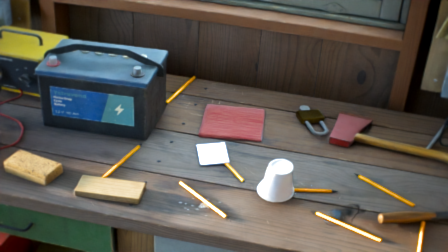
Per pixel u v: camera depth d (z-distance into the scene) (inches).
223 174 74.70
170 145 78.15
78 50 78.11
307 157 77.35
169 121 81.54
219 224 68.93
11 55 81.12
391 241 67.77
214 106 83.26
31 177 72.40
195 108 83.68
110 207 70.21
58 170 72.97
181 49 90.95
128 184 71.80
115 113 76.80
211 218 69.54
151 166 75.30
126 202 70.81
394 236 68.31
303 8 82.42
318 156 77.79
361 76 87.31
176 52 91.42
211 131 79.88
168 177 74.03
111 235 72.40
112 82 74.11
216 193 72.38
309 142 79.42
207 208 70.62
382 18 80.76
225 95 85.97
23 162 73.06
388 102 89.56
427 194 73.24
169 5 83.23
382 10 80.12
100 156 76.27
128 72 74.91
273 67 89.49
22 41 83.33
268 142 79.16
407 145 78.02
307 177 74.78
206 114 82.03
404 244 67.48
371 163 76.92
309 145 79.00
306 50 86.84
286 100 85.61
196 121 81.72
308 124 81.07
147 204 70.75
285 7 82.42
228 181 73.87
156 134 79.59
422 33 81.65
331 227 69.07
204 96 85.68
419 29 77.56
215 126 80.61
